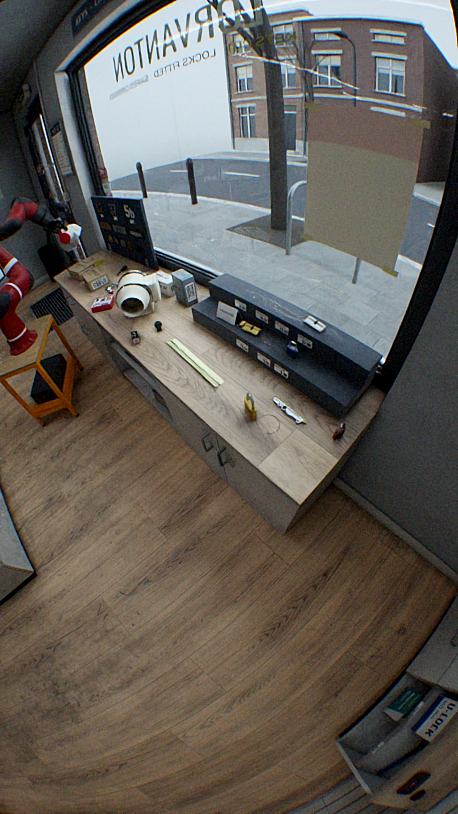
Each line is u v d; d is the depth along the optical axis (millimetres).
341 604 1029
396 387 733
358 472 1147
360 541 1189
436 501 846
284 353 909
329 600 1048
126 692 803
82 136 1044
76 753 495
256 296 985
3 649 830
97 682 819
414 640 857
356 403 866
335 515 1277
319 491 997
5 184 1805
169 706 773
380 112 332
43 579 1118
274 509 976
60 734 563
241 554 1207
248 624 1017
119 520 1320
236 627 1011
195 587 1126
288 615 1028
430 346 572
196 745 636
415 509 971
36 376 1608
